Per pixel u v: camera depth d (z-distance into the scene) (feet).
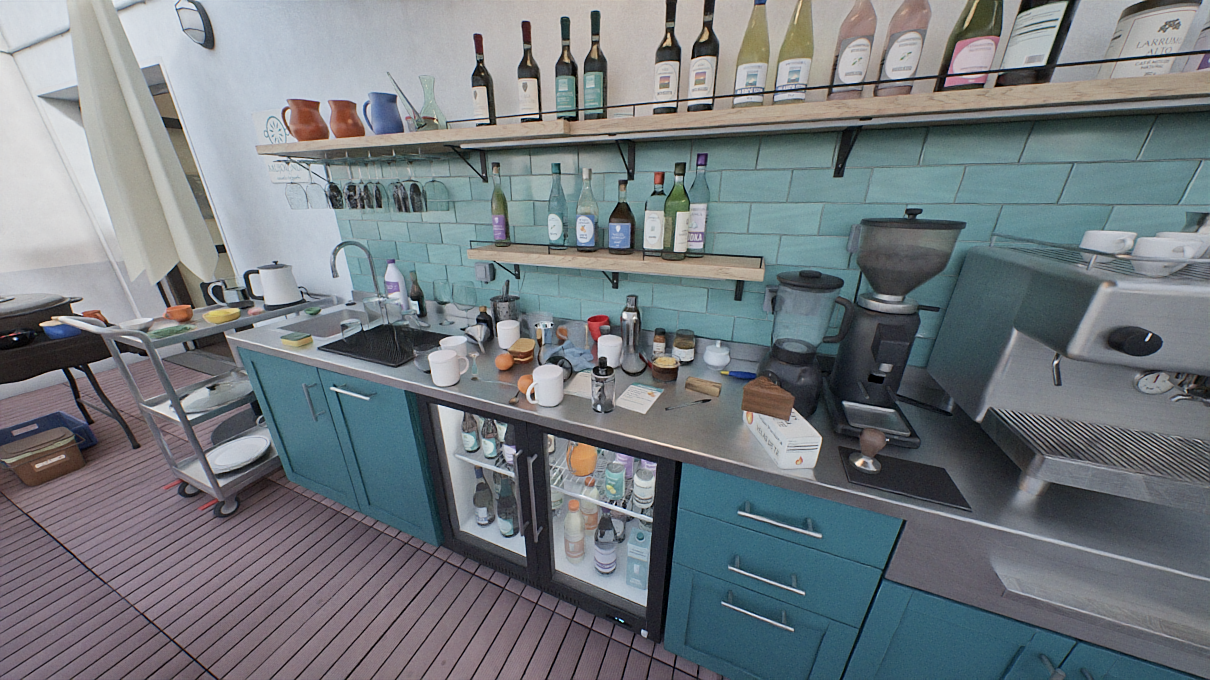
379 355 4.484
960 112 2.572
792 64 2.972
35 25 7.953
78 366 7.174
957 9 2.860
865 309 3.026
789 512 2.753
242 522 5.757
